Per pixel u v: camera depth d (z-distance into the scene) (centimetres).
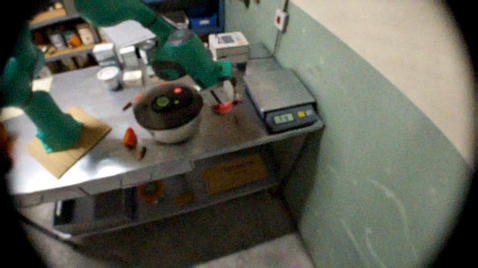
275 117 88.3
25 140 78.4
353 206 85.1
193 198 134.1
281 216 152.3
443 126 45.8
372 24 59.7
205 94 71.4
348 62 73.0
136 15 54.3
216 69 64.2
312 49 91.1
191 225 145.0
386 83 60.0
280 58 120.5
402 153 59.1
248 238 141.3
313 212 119.8
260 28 137.4
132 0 50.0
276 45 121.7
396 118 59.1
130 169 74.0
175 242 136.8
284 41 112.2
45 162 71.9
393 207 65.0
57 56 182.3
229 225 146.5
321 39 83.9
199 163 151.0
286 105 90.1
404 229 61.4
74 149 76.7
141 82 102.7
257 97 92.5
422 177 53.6
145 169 75.9
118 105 94.5
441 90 44.7
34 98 58.6
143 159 77.0
